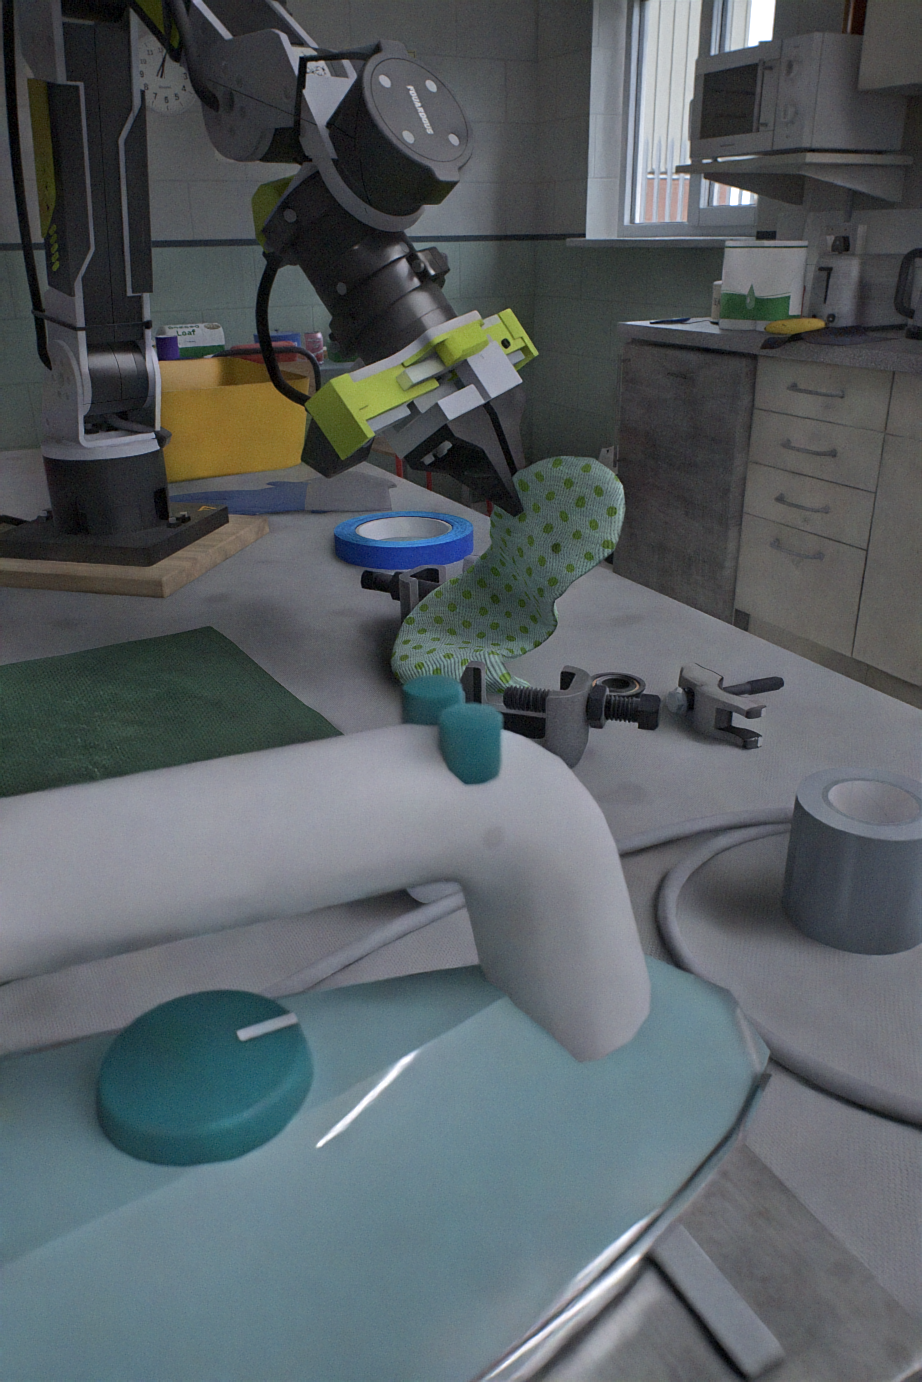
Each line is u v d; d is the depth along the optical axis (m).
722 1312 0.238
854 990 0.367
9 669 0.581
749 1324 0.235
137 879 0.166
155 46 3.604
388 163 0.478
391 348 0.539
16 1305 0.164
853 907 0.378
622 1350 0.234
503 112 4.270
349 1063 0.207
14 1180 0.182
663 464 3.102
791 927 0.400
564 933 0.211
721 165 2.880
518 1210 0.214
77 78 0.678
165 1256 0.175
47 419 0.825
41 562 0.811
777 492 2.761
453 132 0.494
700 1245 0.258
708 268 3.618
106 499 0.814
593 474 0.537
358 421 0.491
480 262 4.457
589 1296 0.235
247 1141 0.187
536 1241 0.219
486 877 0.201
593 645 0.677
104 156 0.712
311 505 1.011
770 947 0.389
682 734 0.555
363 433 0.492
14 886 0.158
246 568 0.846
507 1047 0.219
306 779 0.181
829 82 2.611
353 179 0.495
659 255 3.832
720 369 2.803
